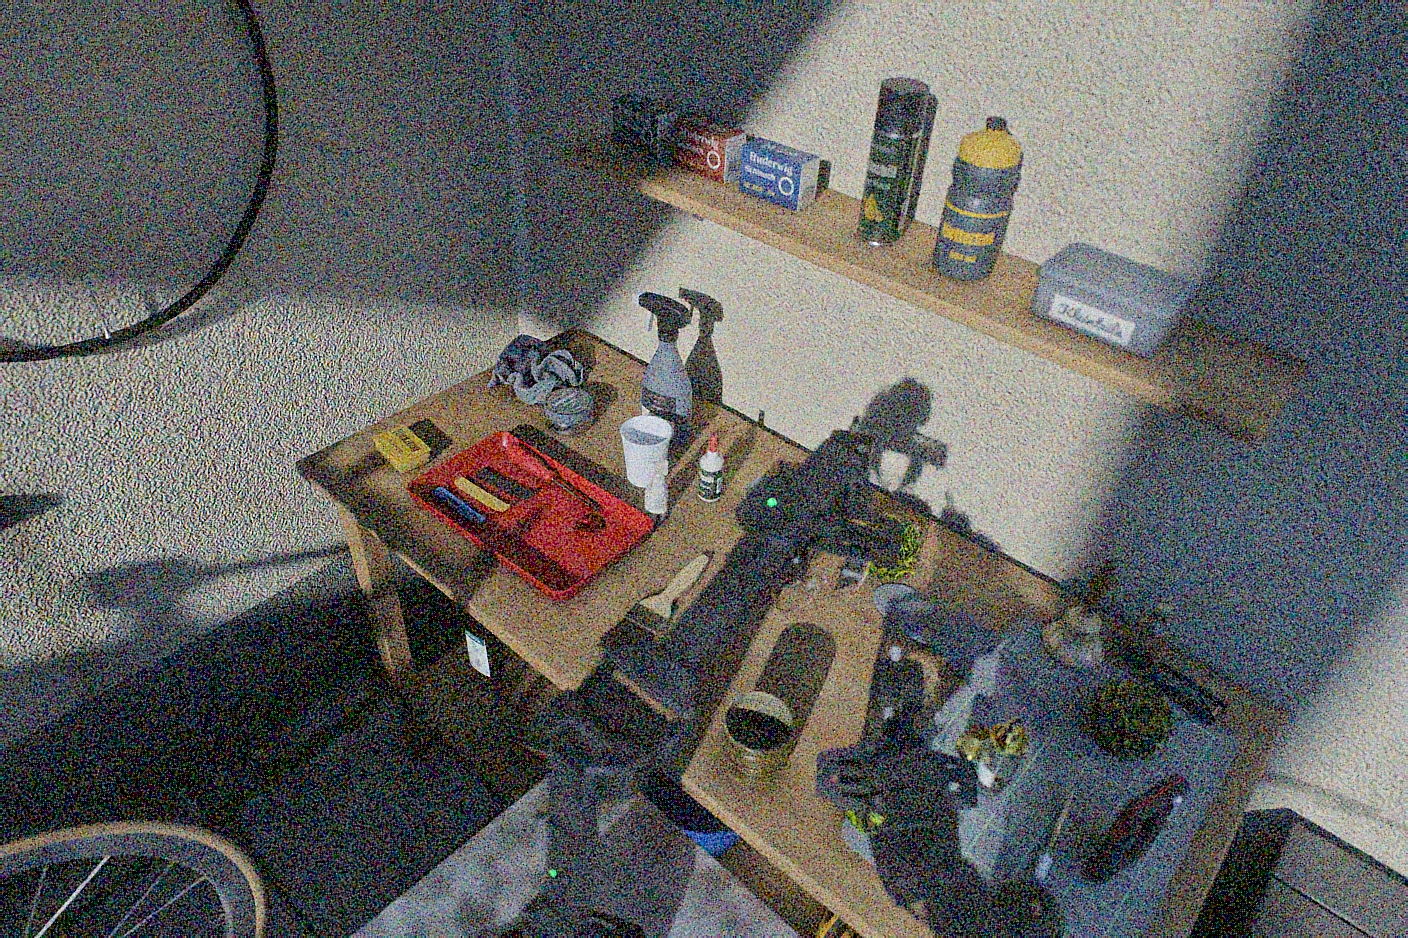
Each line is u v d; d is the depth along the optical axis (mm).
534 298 1935
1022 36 1060
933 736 1136
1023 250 1177
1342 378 1003
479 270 1864
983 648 1231
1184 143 1001
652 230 1608
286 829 1831
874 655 1234
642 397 1538
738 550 840
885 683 883
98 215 1297
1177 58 969
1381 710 1141
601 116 1564
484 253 1855
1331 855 1223
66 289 1308
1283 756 1260
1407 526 1027
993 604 1316
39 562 1453
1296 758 1249
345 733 2005
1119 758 1096
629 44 1451
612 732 754
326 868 1774
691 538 1391
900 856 709
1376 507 1039
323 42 1426
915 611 1294
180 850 1030
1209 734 1157
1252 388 965
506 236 1878
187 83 1308
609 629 1247
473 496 1433
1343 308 972
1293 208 961
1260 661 1219
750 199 1279
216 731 1880
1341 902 1174
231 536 1700
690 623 814
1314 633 1153
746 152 1260
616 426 1598
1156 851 1033
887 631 903
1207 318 1067
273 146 1406
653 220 1595
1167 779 944
